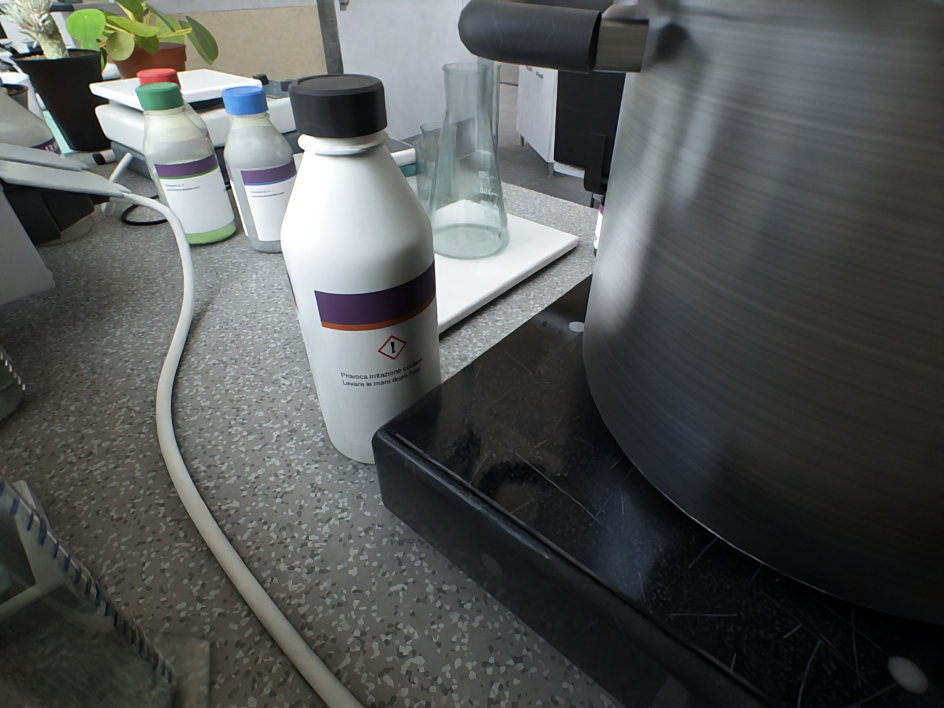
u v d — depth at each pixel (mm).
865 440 123
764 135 112
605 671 178
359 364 235
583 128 1916
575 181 3266
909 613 147
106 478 276
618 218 175
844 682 142
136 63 800
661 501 189
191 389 333
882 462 123
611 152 1895
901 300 105
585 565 169
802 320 120
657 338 162
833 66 98
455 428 217
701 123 126
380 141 201
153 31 758
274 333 383
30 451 291
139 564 237
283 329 387
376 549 243
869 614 156
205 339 376
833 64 98
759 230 120
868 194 101
